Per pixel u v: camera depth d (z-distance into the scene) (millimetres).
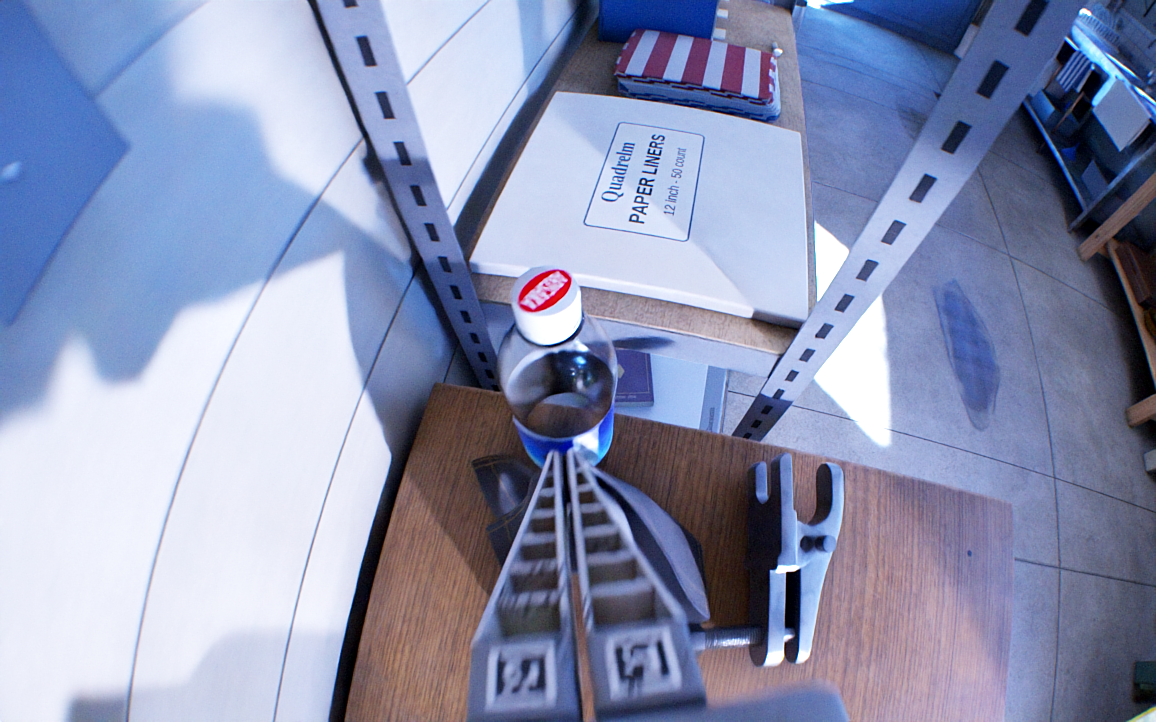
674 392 803
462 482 413
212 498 209
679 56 501
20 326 85
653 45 509
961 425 1451
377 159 277
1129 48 1312
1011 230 1796
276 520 269
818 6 2491
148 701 164
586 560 141
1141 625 1248
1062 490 1399
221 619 223
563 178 439
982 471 1405
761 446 430
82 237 101
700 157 457
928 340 1545
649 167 448
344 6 150
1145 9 1032
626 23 528
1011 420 1469
